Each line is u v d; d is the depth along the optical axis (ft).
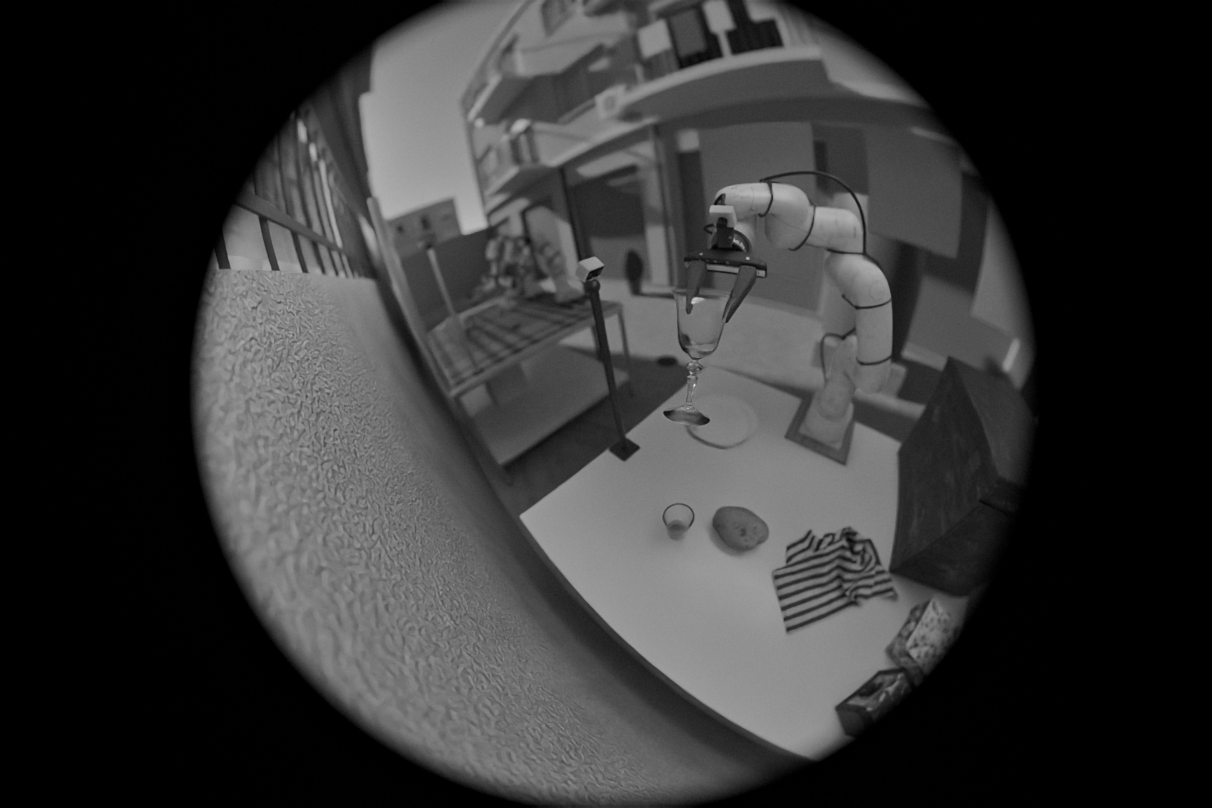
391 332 2.763
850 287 1.010
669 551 1.479
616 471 2.091
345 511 0.411
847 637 0.670
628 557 1.490
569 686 0.672
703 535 1.522
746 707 0.573
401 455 1.120
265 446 0.211
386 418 1.176
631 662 2.047
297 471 0.293
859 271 0.924
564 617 1.782
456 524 1.305
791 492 1.601
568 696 0.581
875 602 0.743
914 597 0.596
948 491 0.606
